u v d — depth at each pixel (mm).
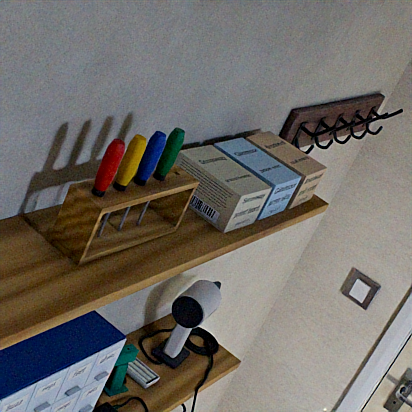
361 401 2561
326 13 1718
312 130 1981
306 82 1844
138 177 1277
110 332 1354
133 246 1324
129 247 1316
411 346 2464
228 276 2177
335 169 2364
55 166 1274
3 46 1036
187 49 1377
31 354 1237
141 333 1891
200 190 1489
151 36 1274
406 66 2330
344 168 2425
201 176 1483
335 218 2514
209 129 1606
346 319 2552
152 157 1258
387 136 2392
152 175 1328
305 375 2656
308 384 2656
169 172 1362
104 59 1214
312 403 2660
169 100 1426
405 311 2438
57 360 1249
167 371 1815
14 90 1099
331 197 2489
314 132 1996
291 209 1676
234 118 1664
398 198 2406
